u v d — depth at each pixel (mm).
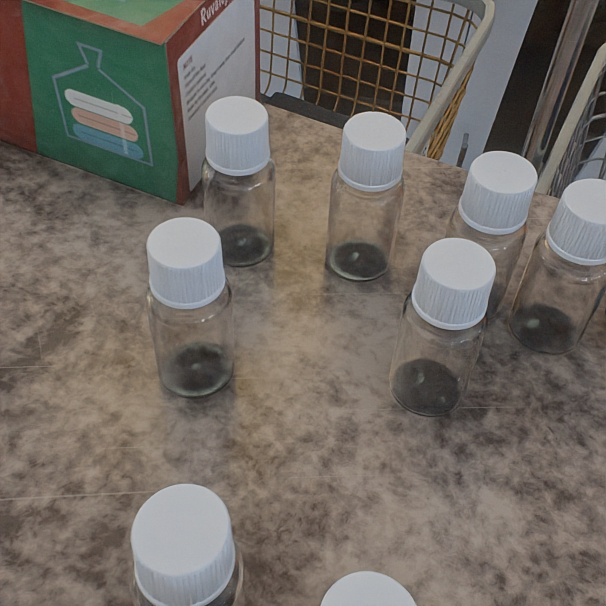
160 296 320
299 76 1565
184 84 401
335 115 1115
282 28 1431
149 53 380
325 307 404
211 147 370
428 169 477
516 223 355
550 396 375
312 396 369
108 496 333
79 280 408
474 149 1688
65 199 445
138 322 392
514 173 349
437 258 314
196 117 425
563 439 361
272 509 332
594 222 331
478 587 316
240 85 466
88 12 380
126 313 395
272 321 396
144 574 236
